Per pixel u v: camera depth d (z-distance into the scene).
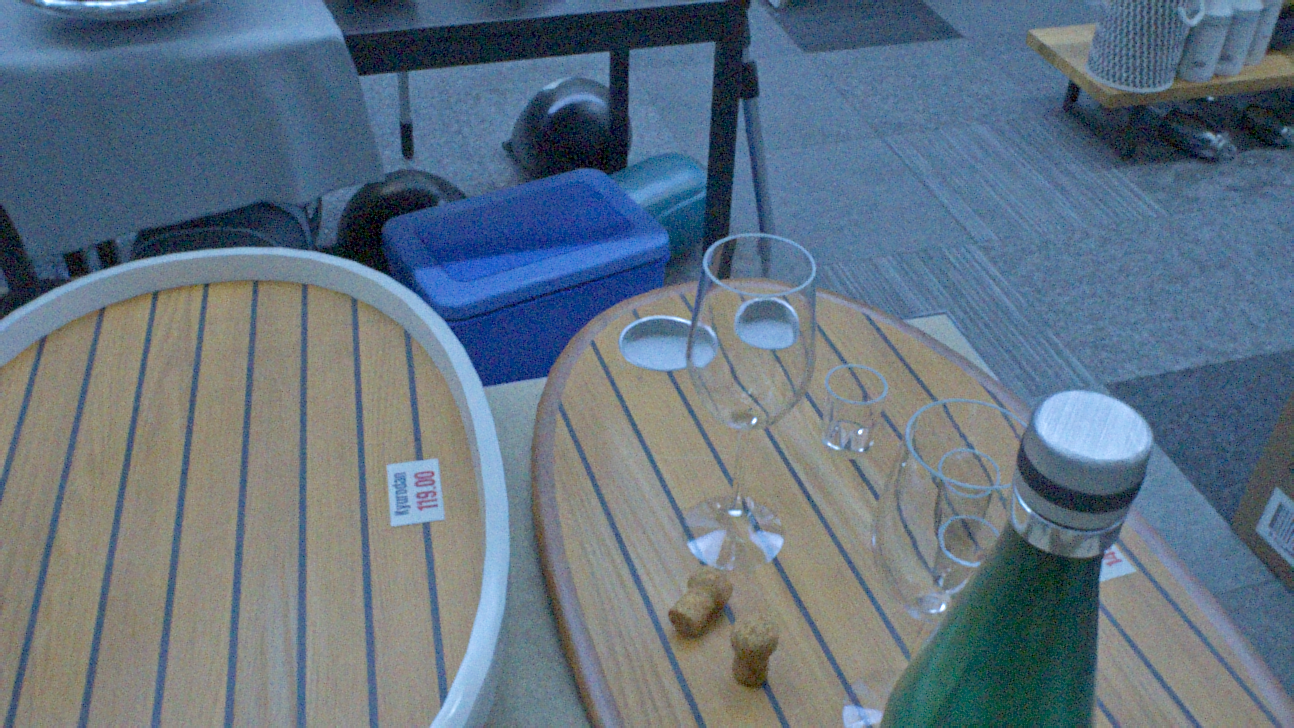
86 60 1.547
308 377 0.921
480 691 0.683
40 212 1.650
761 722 0.762
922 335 1.082
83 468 0.837
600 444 0.960
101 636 0.725
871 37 3.485
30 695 0.691
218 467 0.842
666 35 1.774
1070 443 0.402
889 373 1.041
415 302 0.960
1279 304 2.493
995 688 0.460
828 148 2.958
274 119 1.653
